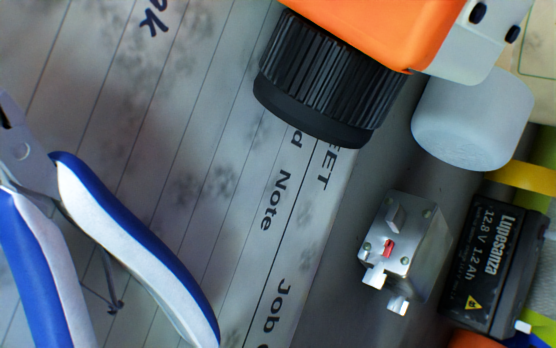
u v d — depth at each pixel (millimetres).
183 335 205
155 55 170
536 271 537
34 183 137
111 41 157
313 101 173
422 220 309
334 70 170
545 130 571
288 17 177
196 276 211
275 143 229
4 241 137
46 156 138
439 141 305
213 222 211
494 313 434
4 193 135
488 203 448
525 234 429
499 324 428
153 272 171
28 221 135
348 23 155
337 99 173
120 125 167
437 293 447
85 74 153
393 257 306
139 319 193
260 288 247
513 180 430
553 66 371
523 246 429
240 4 193
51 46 144
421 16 143
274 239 246
